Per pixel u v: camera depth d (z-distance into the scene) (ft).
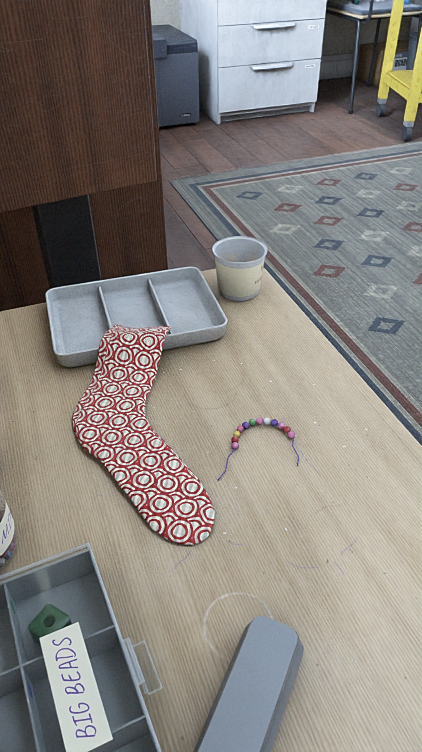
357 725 1.263
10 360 2.241
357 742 1.238
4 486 1.771
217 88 9.279
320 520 1.673
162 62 8.773
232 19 8.667
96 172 2.600
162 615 1.456
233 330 2.387
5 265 3.668
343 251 6.238
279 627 1.330
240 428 1.924
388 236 6.502
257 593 1.501
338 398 2.070
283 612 1.461
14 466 1.832
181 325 2.393
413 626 1.432
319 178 7.793
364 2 9.849
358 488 1.761
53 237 2.908
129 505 1.716
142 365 2.146
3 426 1.968
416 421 4.261
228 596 1.495
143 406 2.006
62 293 2.504
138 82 2.458
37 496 1.742
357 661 1.368
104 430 1.915
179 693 1.315
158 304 2.422
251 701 1.209
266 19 8.843
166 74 8.901
